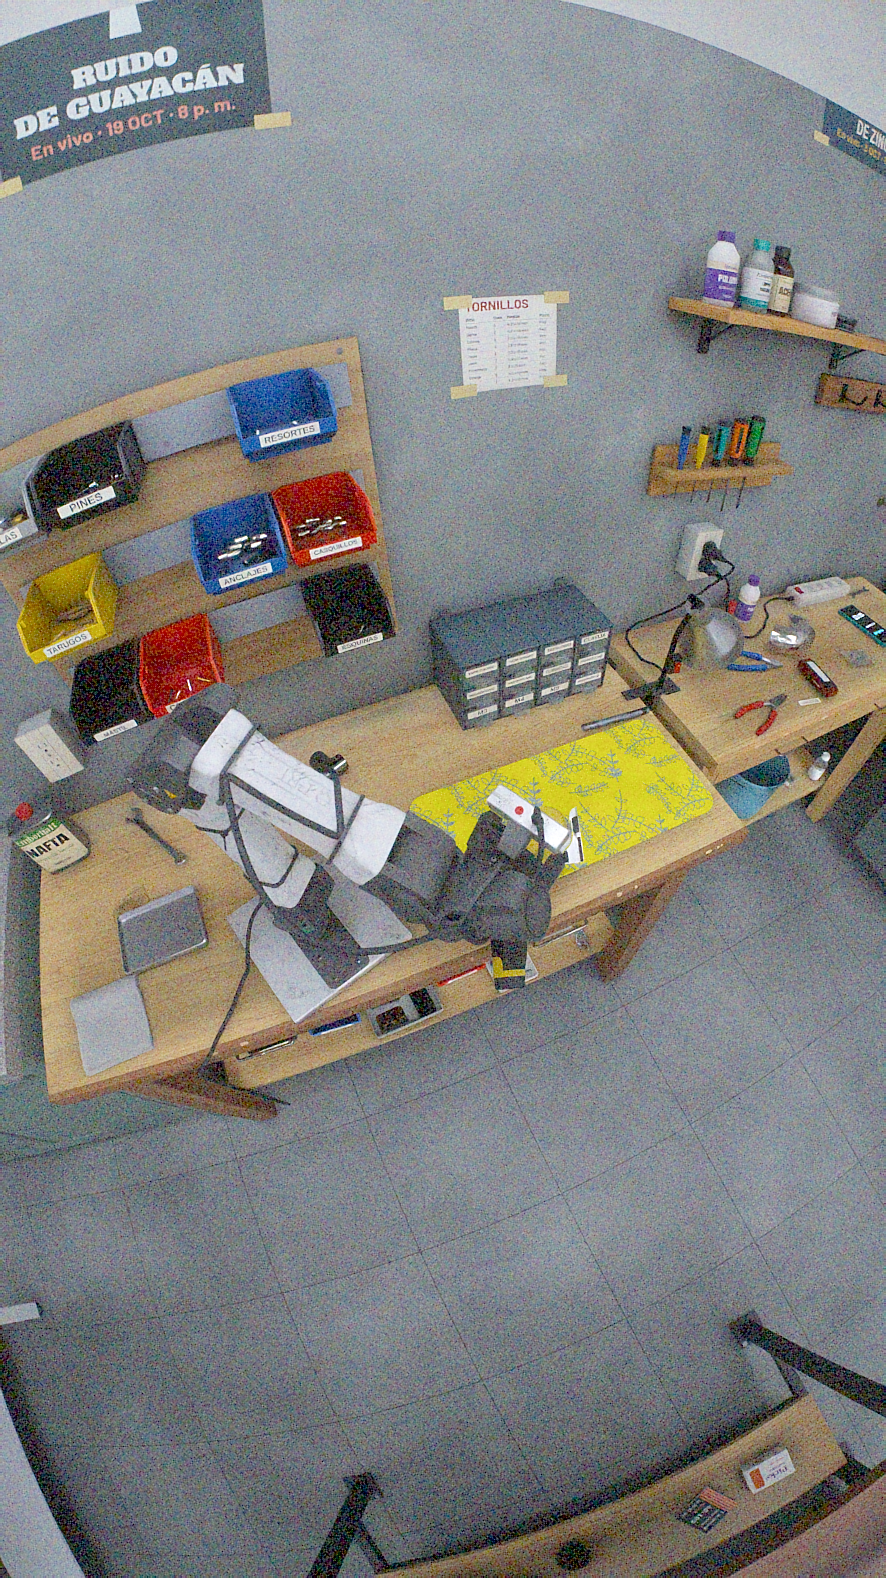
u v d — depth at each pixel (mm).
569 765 954
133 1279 1030
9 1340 823
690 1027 1474
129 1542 466
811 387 821
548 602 994
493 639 930
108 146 249
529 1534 549
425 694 1075
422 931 788
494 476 793
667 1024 1485
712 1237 1114
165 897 809
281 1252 1126
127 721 678
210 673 767
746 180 464
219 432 563
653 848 856
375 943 761
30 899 853
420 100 321
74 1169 1205
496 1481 731
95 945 772
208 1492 646
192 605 738
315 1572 372
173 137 273
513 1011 1534
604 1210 1189
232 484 630
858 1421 689
